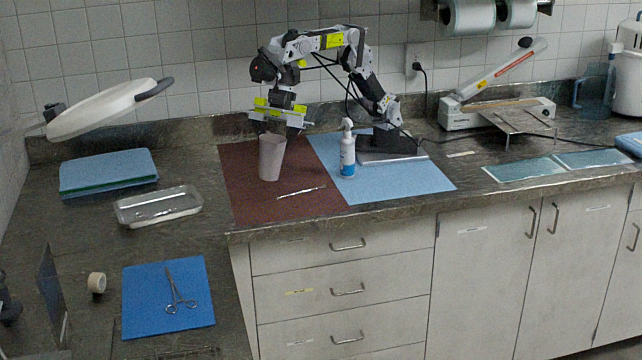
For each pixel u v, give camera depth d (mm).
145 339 1243
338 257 1774
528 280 2018
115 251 1536
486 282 1971
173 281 1406
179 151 2074
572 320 2176
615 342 2449
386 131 1972
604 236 2019
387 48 2165
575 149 2027
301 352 1908
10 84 1871
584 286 2108
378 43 2148
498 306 2037
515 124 2044
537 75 2370
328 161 1978
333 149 2059
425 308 1954
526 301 2062
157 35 1946
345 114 2216
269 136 1679
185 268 1460
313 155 2019
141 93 906
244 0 1965
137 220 1617
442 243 1848
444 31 2084
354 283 1833
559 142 2080
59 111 1005
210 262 1488
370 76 1822
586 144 2053
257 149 2071
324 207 1714
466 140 2106
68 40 1880
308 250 1736
